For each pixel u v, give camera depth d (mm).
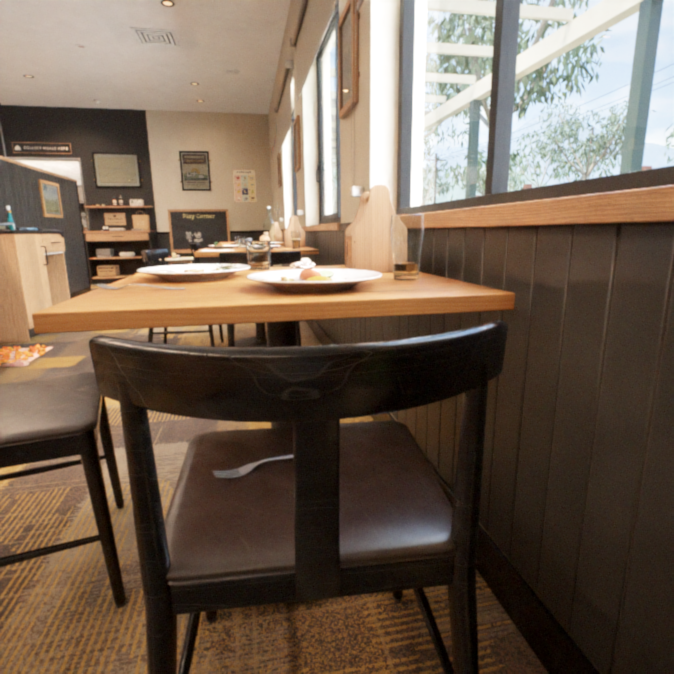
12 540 1295
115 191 8148
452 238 1216
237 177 8484
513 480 989
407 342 452
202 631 990
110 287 963
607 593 736
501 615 1021
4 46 5225
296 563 537
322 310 759
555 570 864
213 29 4862
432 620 781
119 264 8403
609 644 738
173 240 8486
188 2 4288
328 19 2428
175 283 1055
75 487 1563
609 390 709
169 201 8356
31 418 983
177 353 437
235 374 431
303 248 3212
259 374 430
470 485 555
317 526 519
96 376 499
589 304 740
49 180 5373
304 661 918
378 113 1933
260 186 8604
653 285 622
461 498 564
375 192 1207
